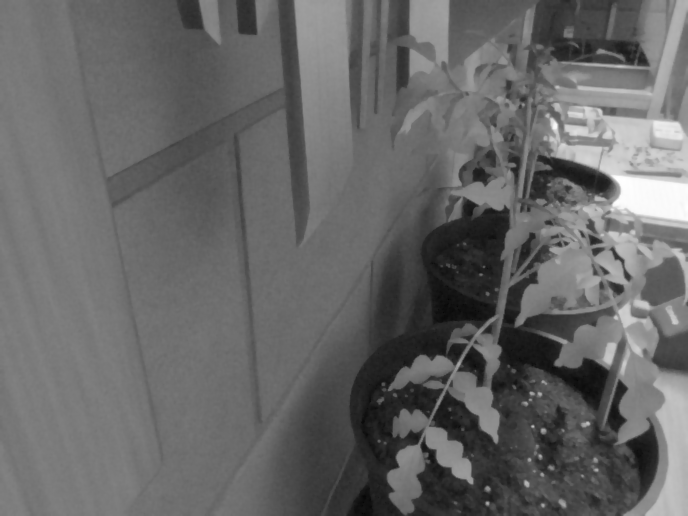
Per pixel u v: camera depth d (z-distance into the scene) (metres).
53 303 0.095
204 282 0.275
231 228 0.291
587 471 0.388
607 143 1.521
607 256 0.286
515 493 0.367
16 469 0.093
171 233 0.242
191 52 0.235
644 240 1.021
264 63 0.296
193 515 0.303
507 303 0.560
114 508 0.120
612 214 0.329
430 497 0.373
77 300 0.100
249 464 0.363
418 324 0.944
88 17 0.181
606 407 0.412
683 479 0.593
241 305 0.316
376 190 0.550
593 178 0.828
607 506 0.367
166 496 0.273
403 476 0.306
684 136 1.612
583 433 0.415
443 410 0.437
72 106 0.092
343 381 0.549
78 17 0.177
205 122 0.253
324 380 0.489
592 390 0.457
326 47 0.237
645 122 1.731
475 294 0.573
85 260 0.101
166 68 0.221
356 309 0.552
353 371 0.580
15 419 0.091
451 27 0.551
